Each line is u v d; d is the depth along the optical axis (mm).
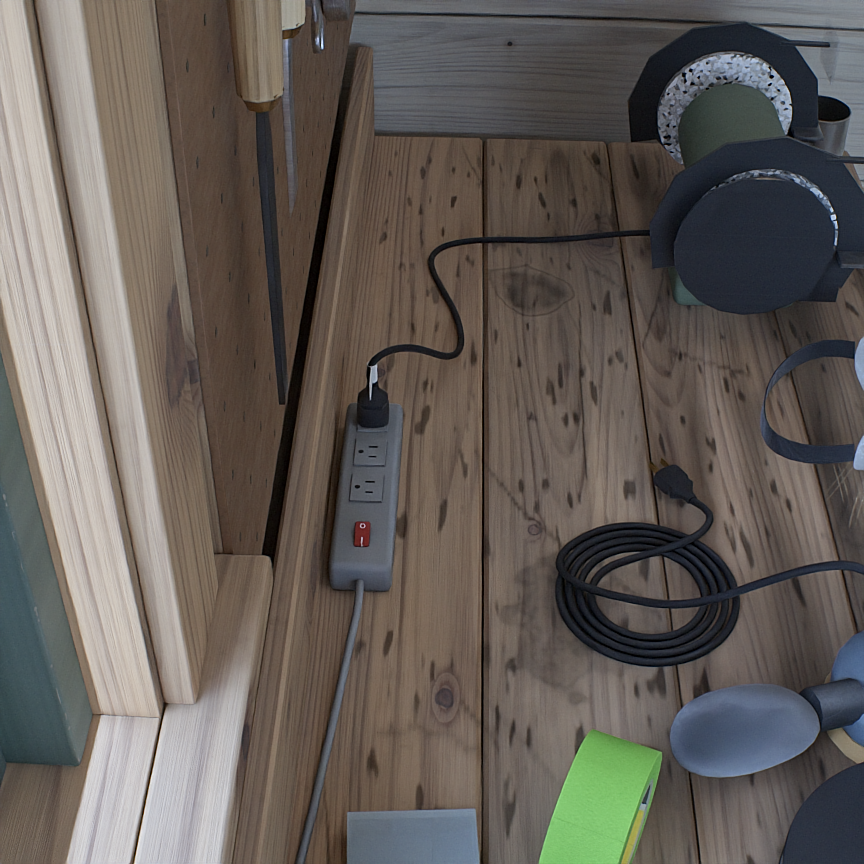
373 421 1233
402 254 1508
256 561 790
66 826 655
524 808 979
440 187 1615
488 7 1614
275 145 932
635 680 1067
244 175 802
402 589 1138
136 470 602
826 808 936
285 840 932
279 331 804
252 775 857
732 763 941
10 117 480
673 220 1304
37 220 508
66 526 616
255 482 883
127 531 627
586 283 1469
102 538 620
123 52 519
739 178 1262
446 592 1136
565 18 1627
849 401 1323
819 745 1019
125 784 674
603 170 1647
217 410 734
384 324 1412
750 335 1402
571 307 1436
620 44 1638
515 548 1174
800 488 1231
